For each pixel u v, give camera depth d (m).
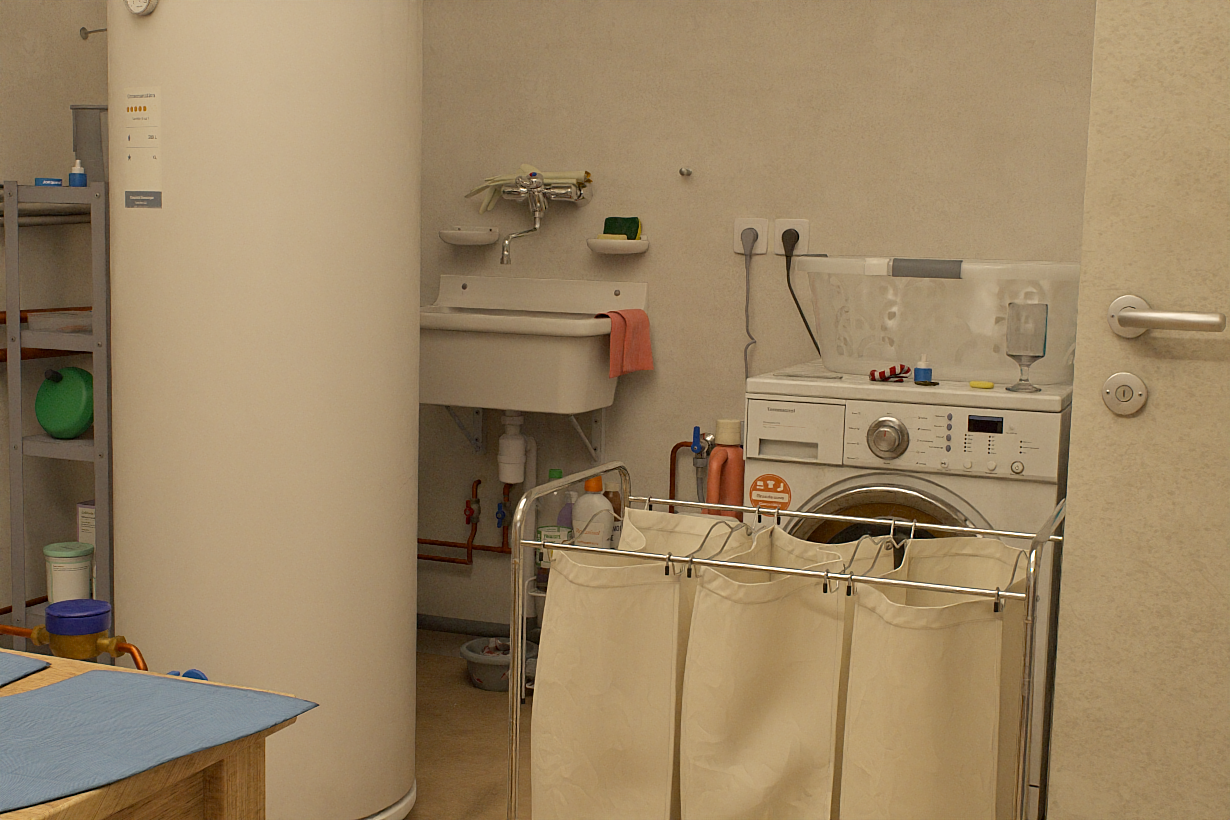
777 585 2.077
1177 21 1.857
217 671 2.669
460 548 4.111
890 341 3.632
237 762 1.281
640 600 2.162
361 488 2.720
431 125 4.018
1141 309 1.851
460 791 3.167
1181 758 1.939
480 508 4.048
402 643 2.859
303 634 2.686
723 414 3.802
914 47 3.544
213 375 2.610
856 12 3.585
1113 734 1.969
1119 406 1.917
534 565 3.972
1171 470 1.910
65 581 3.240
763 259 3.726
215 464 2.628
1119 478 1.935
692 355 3.816
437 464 4.111
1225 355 1.873
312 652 2.697
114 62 2.667
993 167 3.506
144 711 1.253
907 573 2.383
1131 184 1.896
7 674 1.346
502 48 3.923
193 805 1.262
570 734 2.213
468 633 4.058
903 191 3.586
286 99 2.569
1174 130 1.871
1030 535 2.347
